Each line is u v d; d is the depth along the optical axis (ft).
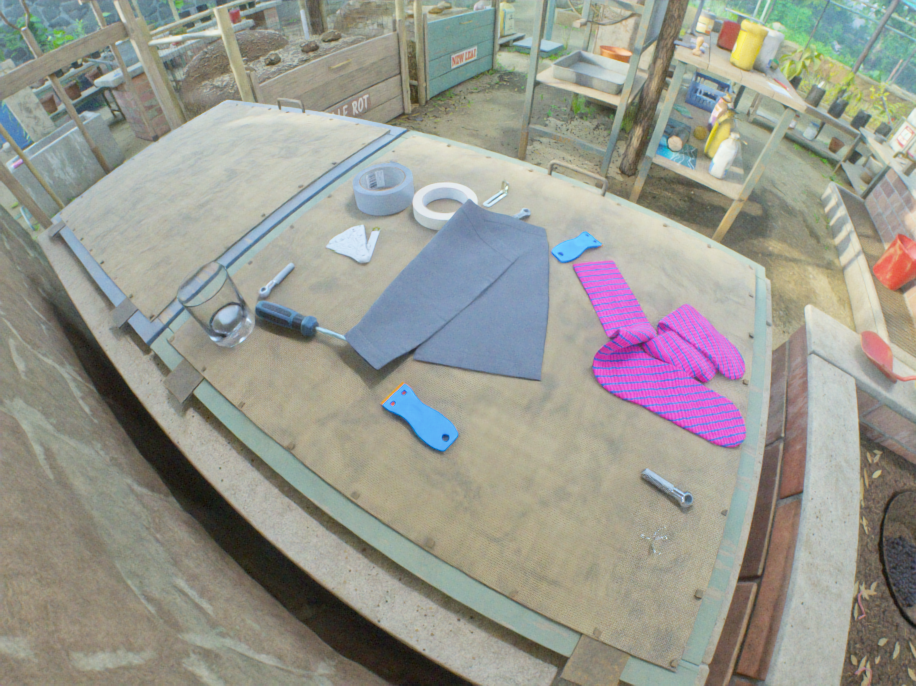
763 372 1.552
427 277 1.765
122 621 0.566
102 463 1.253
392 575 1.173
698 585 1.045
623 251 1.964
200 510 1.798
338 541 1.231
